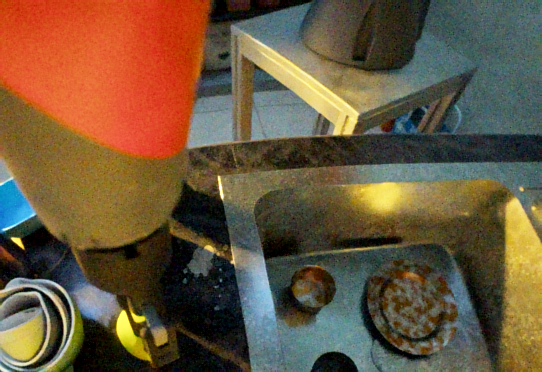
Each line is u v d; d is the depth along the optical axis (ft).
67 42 0.277
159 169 0.511
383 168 1.468
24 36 0.262
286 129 5.271
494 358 1.640
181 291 1.322
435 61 1.671
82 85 0.322
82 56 0.293
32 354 1.009
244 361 1.212
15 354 0.981
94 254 0.673
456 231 1.800
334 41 1.596
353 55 1.641
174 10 0.300
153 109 0.397
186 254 1.377
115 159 0.439
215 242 1.387
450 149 1.511
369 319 1.818
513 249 1.440
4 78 0.297
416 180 1.434
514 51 2.932
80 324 1.102
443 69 1.639
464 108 3.949
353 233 1.818
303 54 1.722
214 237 1.396
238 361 1.213
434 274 1.831
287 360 1.777
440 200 1.569
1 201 1.472
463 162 1.476
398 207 1.614
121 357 1.248
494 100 3.411
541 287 1.302
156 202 0.567
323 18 1.562
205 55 5.357
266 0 4.249
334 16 1.507
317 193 1.489
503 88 3.229
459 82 1.714
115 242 0.602
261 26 1.869
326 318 1.840
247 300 1.280
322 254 1.975
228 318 1.271
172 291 1.325
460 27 3.570
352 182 1.446
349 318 1.829
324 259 1.965
